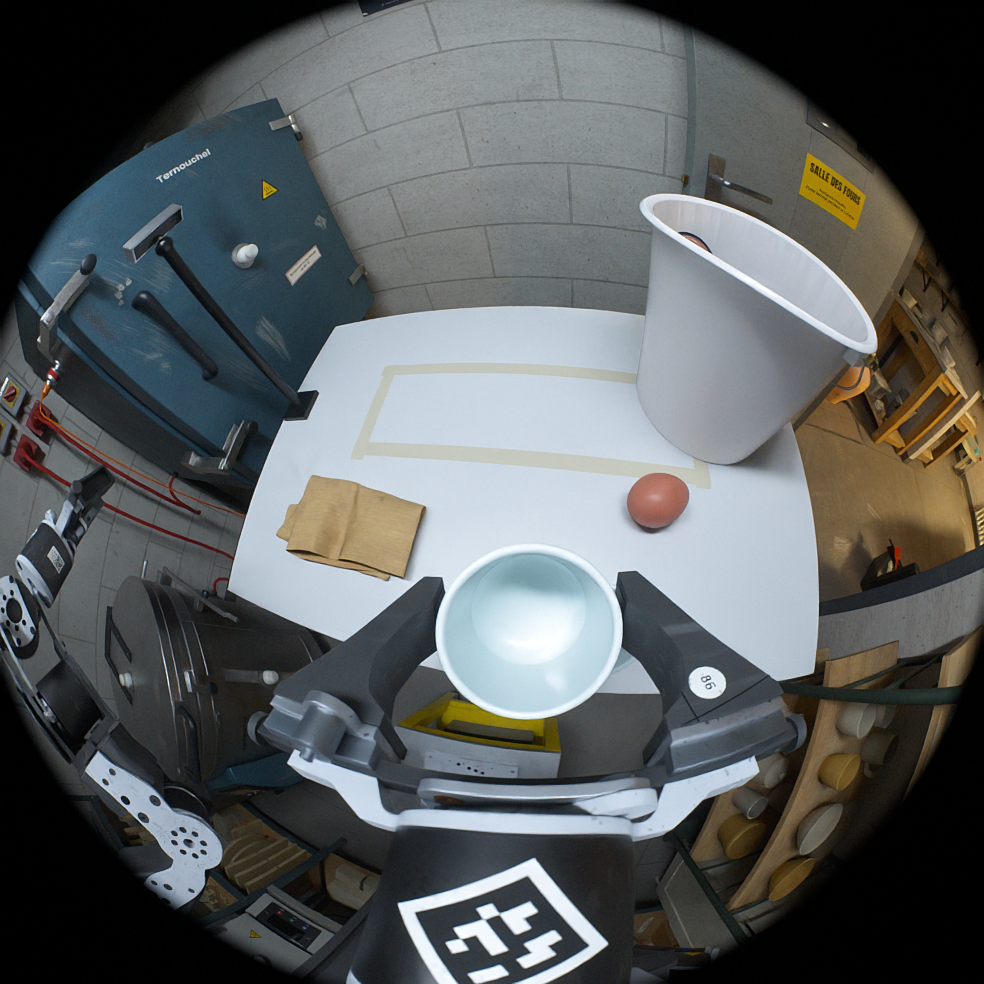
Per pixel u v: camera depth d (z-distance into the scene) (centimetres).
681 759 5.1
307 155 41.8
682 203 20.6
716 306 17.6
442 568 36.4
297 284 58.3
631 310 88.4
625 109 26.2
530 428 41.3
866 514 84.4
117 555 61.4
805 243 29.8
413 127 39.0
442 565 36.5
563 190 55.0
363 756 6.2
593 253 72.4
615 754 81.6
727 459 33.1
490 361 47.1
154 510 81.1
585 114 31.0
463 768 51.1
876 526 79.7
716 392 24.6
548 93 27.0
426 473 41.4
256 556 41.5
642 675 28.1
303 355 68.2
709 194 32.7
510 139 42.3
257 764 51.4
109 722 6.3
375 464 43.3
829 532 89.7
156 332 27.9
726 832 33.4
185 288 30.2
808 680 50.2
